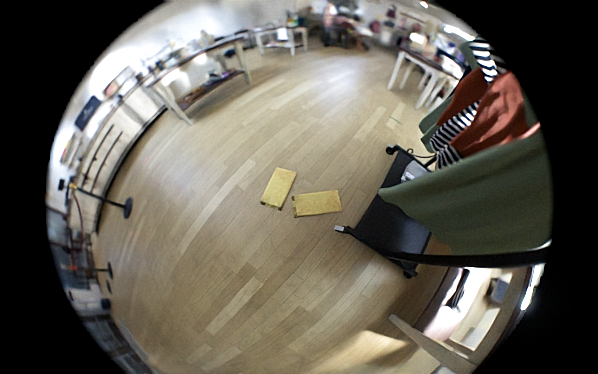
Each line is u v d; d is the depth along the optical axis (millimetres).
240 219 855
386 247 651
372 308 649
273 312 675
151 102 1075
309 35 3205
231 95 1314
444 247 716
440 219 321
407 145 985
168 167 1032
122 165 1209
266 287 727
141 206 928
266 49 2199
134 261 751
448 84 1455
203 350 516
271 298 705
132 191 1000
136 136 1207
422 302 608
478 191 153
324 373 462
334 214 841
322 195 860
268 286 729
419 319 400
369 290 691
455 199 226
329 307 675
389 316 612
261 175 937
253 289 724
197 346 526
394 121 1077
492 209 134
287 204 871
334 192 867
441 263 265
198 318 635
